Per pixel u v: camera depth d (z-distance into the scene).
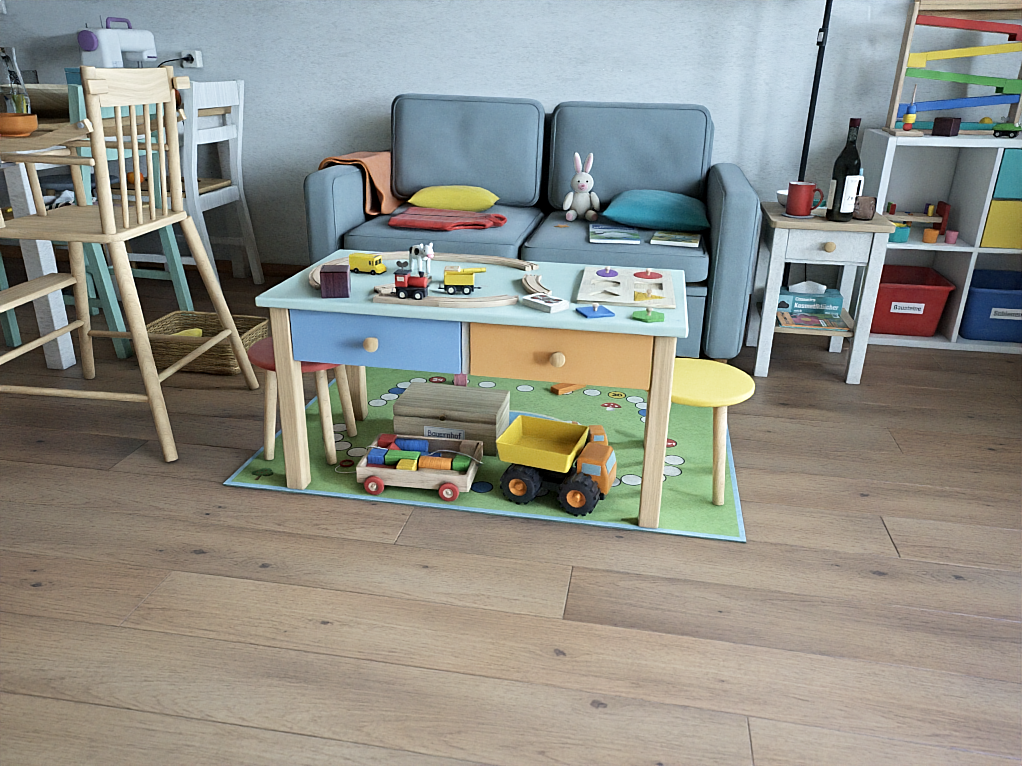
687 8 3.070
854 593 1.600
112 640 1.436
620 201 2.777
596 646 1.439
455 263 2.046
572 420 2.316
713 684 1.359
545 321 1.632
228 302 3.362
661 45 3.131
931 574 1.666
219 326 2.805
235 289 3.545
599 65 3.196
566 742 1.238
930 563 1.702
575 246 2.621
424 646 1.430
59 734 1.243
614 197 2.990
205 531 1.761
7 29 3.574
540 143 3.091
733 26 3.065
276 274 3.756
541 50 3.213
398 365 1.752
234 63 3.450
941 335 3.041
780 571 1.662
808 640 1.468
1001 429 2.333
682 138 2.974
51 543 1.712
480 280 1.895
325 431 2.004
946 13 2.923
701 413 2.380
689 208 2.728
